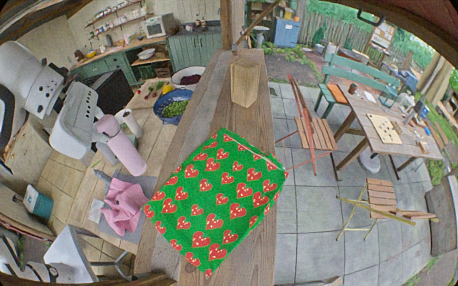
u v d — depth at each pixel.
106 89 0.975
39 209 0.890
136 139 0.699
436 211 0.646
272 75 2.591
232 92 0.497
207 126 0.462
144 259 0.251
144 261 0.249
